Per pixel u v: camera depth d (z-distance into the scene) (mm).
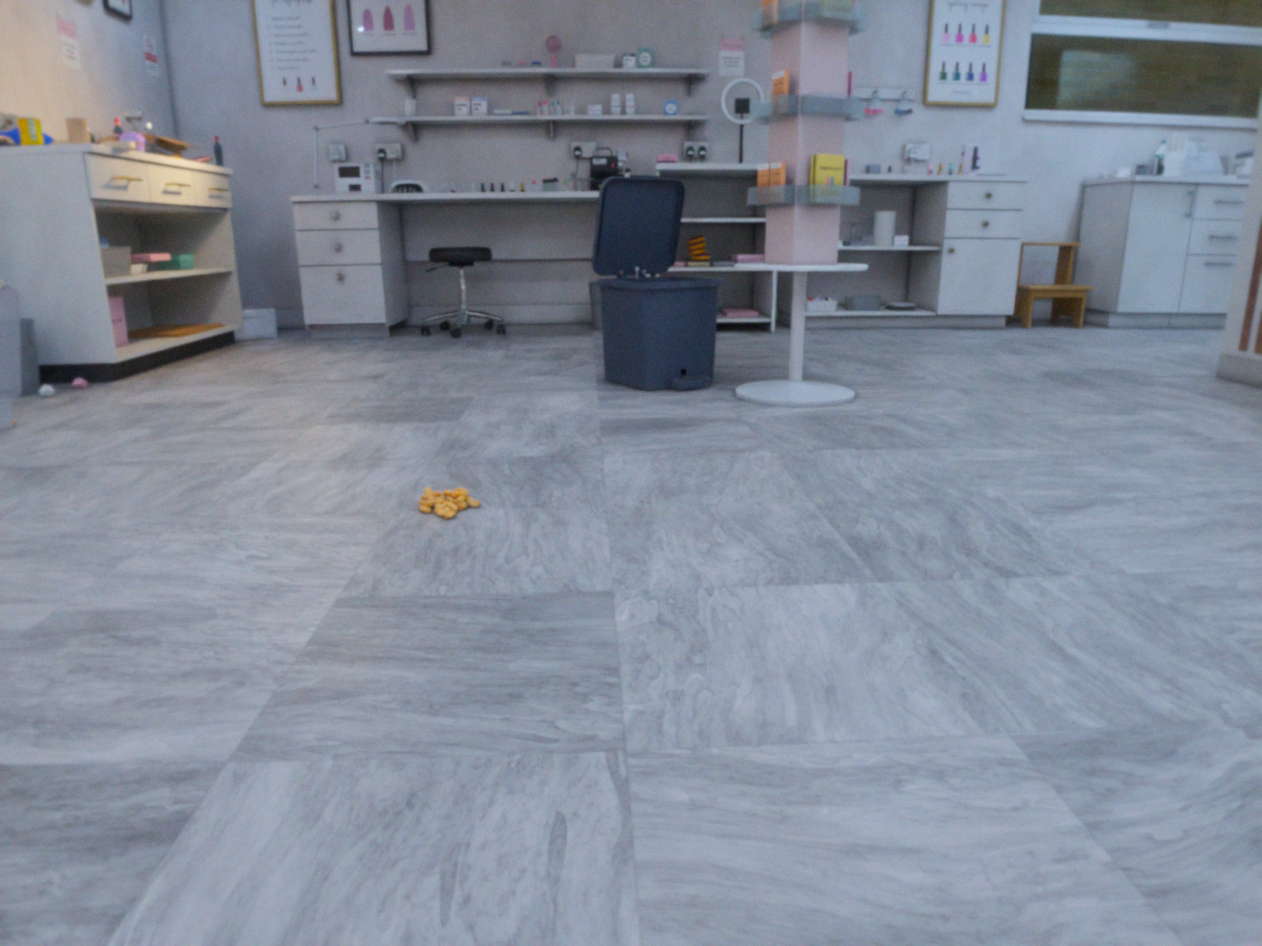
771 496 1719
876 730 901
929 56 4794
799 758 854
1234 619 1144
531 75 4654
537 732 903
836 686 991
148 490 1789
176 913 650
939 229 4674
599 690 988
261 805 782
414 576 1324
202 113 4684
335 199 4272
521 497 1724
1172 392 2852
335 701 964
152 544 1466
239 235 4892
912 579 1298
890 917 648
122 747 870
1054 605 1200
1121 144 5020
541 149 4854
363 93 4708
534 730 907
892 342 4196
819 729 904
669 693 980
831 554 1404
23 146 2933
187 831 745
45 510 1657
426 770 838
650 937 632
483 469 1934
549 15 4646
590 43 4701
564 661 1056
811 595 1244
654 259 3135
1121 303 4785
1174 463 1948
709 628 1143
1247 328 3010
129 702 957
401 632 1135
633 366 2919
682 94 4809
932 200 4755
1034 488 1760
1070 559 1370
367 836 743
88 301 3106
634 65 4650
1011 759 845
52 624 1154
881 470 1904
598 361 3594
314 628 1147
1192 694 956
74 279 3079
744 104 4697
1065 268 4992
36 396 2936
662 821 763
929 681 999
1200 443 2138
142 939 624
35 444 2216
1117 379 3113
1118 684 983
